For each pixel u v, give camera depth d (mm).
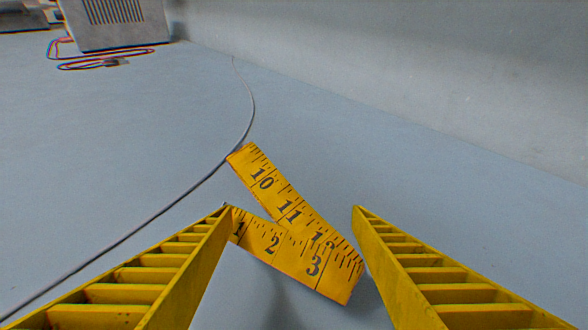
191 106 402
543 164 289
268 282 168
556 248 195
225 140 318
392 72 383
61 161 272
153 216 208
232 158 153
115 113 375
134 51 714
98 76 519
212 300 157
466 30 296
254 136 328
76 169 261
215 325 145
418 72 355
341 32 422
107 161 274
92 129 333
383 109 419
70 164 268
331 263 113
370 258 108
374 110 409
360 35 399
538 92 269
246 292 162
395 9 345
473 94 316
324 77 487
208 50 742
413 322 69
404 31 348
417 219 217
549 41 248
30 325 58
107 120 355
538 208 232
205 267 97
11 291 156
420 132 350
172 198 230
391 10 350
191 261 84
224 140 318
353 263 115
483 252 191
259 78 531
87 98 420
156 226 203
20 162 269
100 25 671
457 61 315
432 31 323
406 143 324
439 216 221
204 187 244
